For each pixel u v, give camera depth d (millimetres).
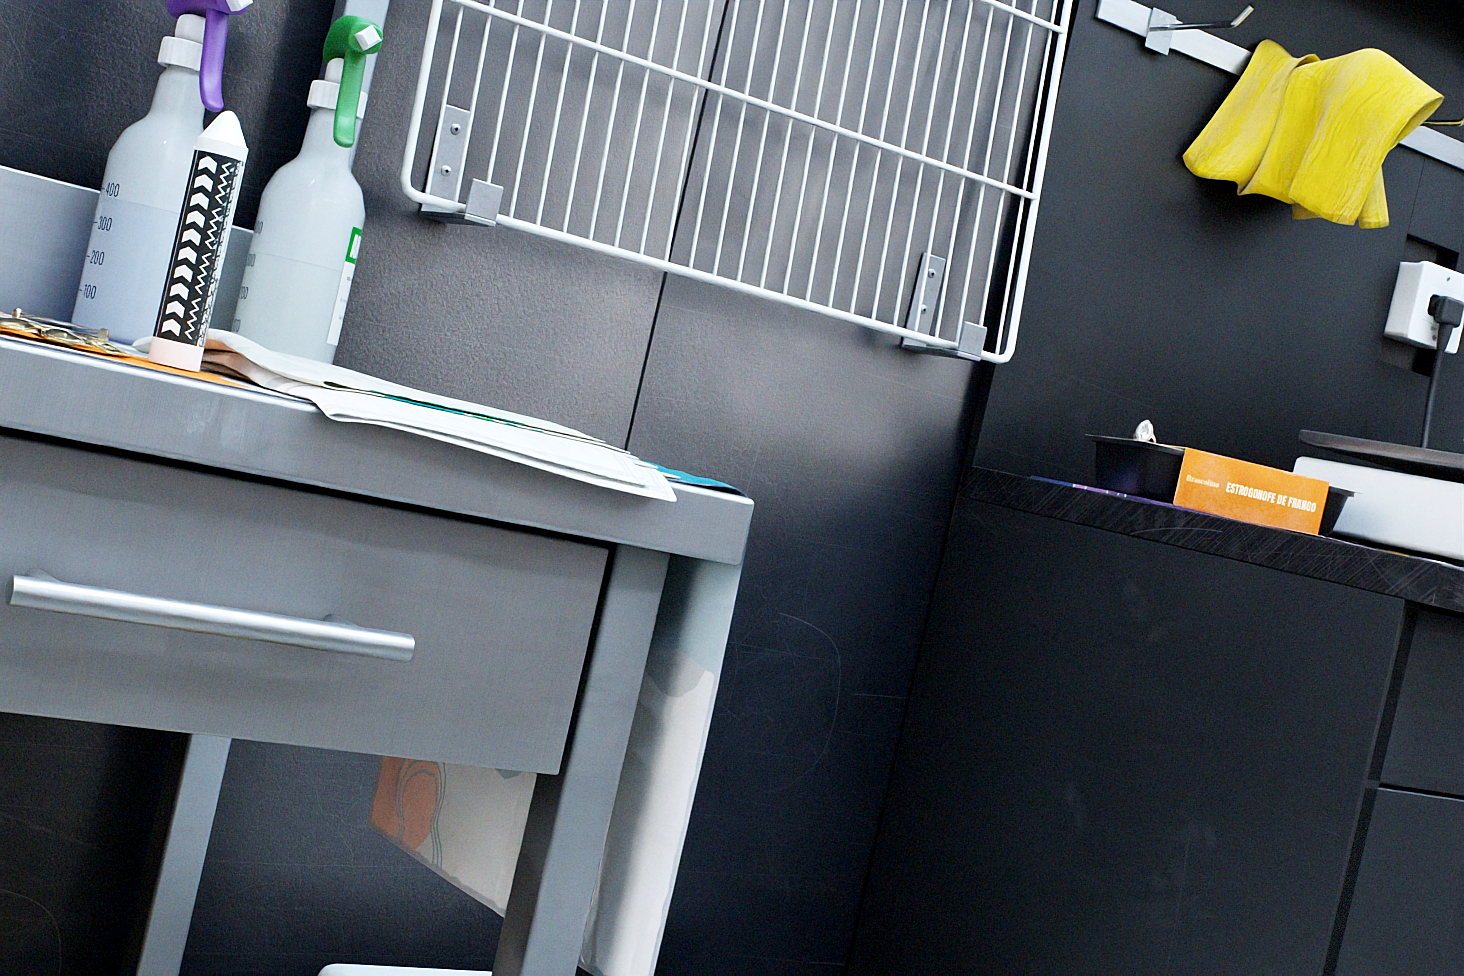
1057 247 1783
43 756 1393
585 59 1540
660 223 1593
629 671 1000
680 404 1624
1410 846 1424
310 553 905
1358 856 1396
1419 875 1433
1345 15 1933
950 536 1773
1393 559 1399
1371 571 1412
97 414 817
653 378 1608
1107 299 1822
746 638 1688
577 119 1543
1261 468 1660
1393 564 1398
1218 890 1470
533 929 992
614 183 1567
